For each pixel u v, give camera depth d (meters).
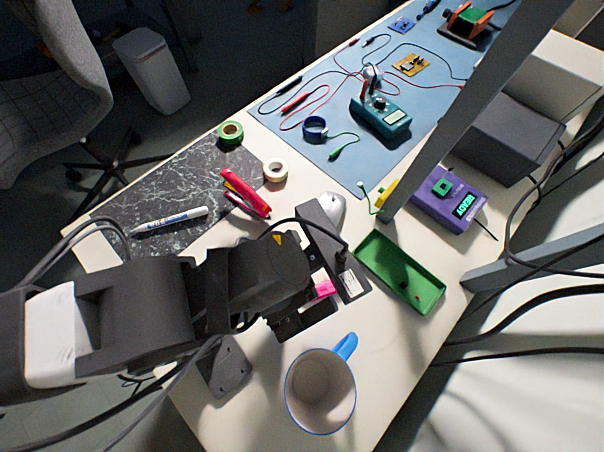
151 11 2.267
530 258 0.316
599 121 0.347
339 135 0.604
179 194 0.531
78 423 0.979
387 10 2.297
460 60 0.734
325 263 0.257
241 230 0.498
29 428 0.969
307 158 0.573
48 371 0.140
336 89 0.674
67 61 0.721
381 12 1.135
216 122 1.675
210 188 0.538
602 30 0.545
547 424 0.255
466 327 0.521
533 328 0.367
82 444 0.951
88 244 0.483
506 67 0.206
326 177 0.553
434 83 0.688
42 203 1.403
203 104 1.748
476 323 0.501
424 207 0.502
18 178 1.475
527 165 0.477
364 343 0.413
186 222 0.503
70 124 0.903
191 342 0.184
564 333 0.317
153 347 0.157
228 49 2.022
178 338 0.169
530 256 0.320
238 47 2.034
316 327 0.423
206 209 0.499
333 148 0.586
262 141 0.596
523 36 0.186
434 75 0.703
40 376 0.139
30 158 0.819
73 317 0.155
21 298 0.151
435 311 0.435
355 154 0.579
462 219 0.478
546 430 0.252
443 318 0.430
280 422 0.367
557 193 0.622
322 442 0.357
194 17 1.931
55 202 1.406
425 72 0.708
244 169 0.560
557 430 0.243
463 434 0.332
